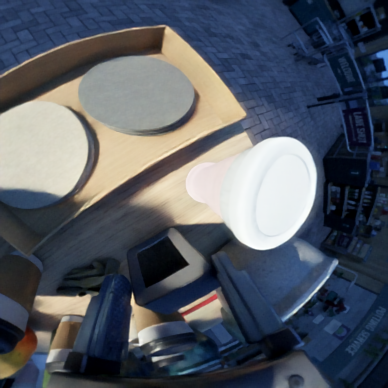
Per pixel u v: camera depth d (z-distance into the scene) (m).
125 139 0.115
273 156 0.061
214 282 0.091
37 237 0.096
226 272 0.073
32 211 0.094
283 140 0.062
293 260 0.113
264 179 0.066
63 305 0.125
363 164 1.366
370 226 2.916
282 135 1.406
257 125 1.220
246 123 1.164
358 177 1.565
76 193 0.110
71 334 0.093
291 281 0.096
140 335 0.092
